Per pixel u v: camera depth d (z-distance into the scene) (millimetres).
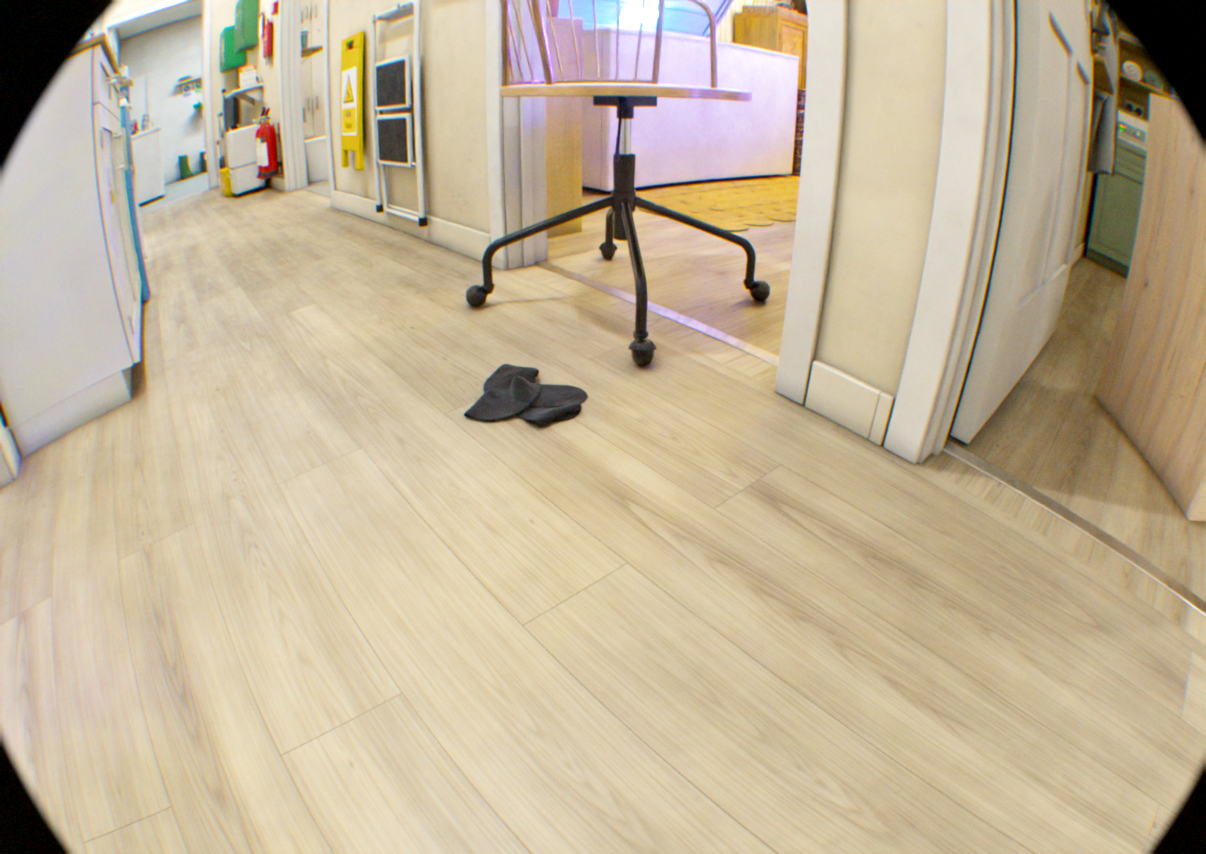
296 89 2937
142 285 1653
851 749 526
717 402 1068
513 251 1629
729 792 498
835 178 835
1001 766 478
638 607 692
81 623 580
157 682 538
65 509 771
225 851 392
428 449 941
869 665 612
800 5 3457
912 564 739
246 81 3149
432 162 1762
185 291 1728
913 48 637
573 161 1838
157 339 1382
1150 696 495
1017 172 698
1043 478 892
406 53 1645
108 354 1005
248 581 691
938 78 634
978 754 497
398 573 724
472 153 1573
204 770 461
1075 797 419
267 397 1082
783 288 1575
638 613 684
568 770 520
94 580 650
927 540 776
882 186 790
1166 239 805
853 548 768
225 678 564
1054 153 841
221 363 1220
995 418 1055
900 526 801
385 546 762
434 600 691
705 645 646
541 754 534
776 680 604
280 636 626
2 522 715
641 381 1124
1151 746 434
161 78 5339
